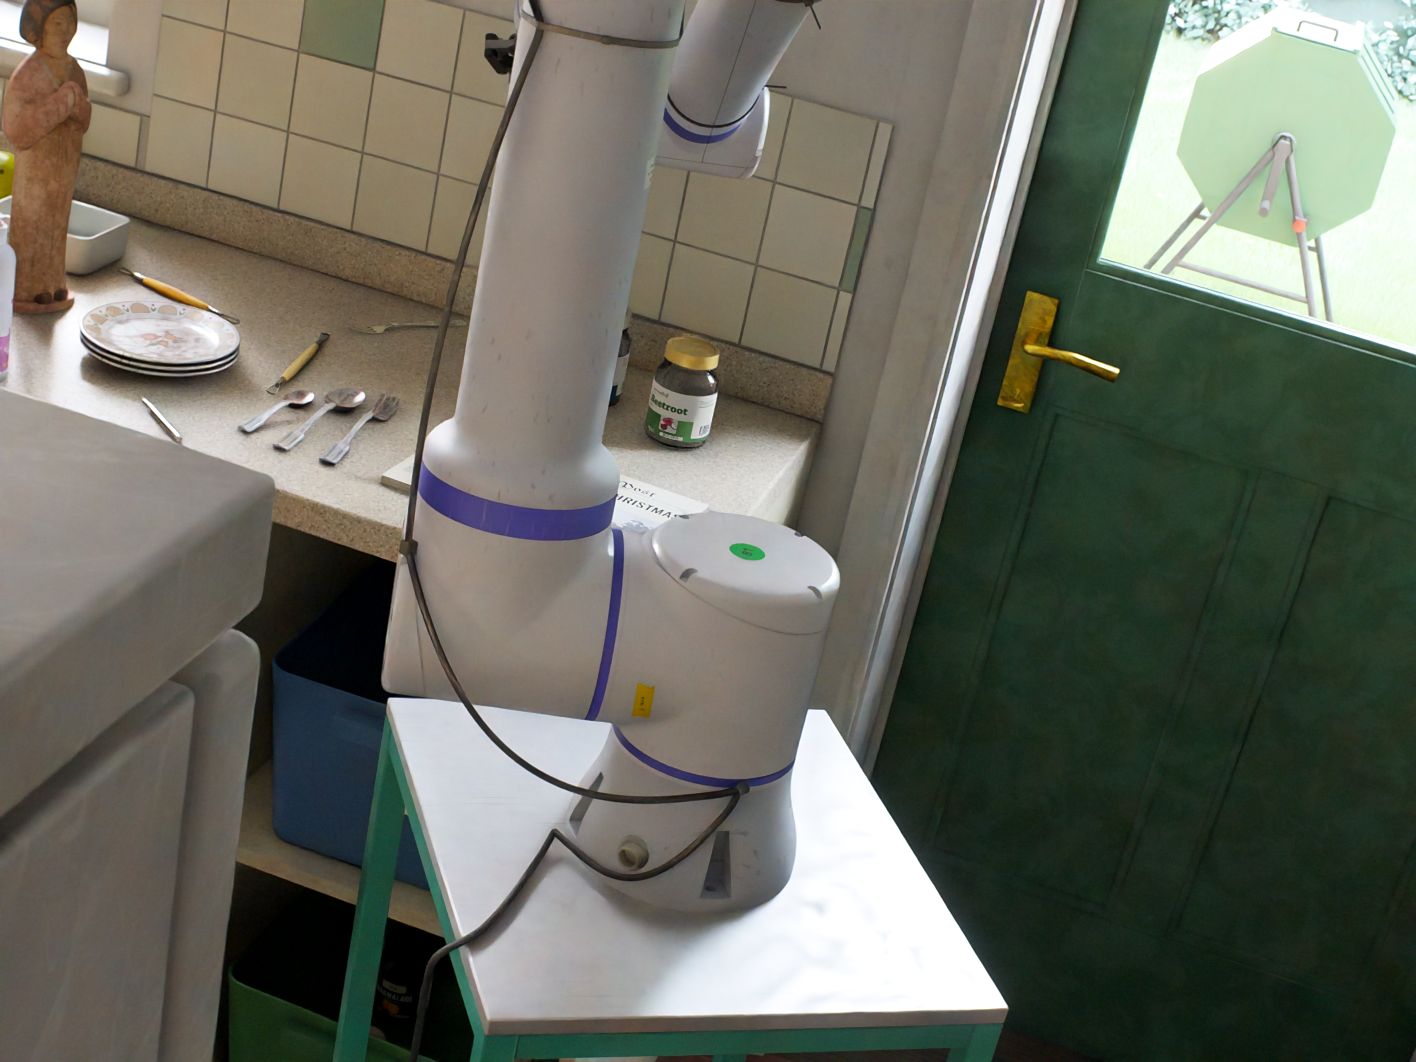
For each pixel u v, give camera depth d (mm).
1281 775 2928
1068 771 3020
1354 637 2831
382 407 2446
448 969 3042
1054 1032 3159
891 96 2515
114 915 877
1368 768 2888
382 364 2567
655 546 1803
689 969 1780
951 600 2967
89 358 2421
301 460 2294
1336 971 3006
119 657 811
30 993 822
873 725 3023
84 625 777
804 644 1793
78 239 2605
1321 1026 3028
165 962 945
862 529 2694
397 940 2908
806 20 2512
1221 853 2995
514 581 1736
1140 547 2875
